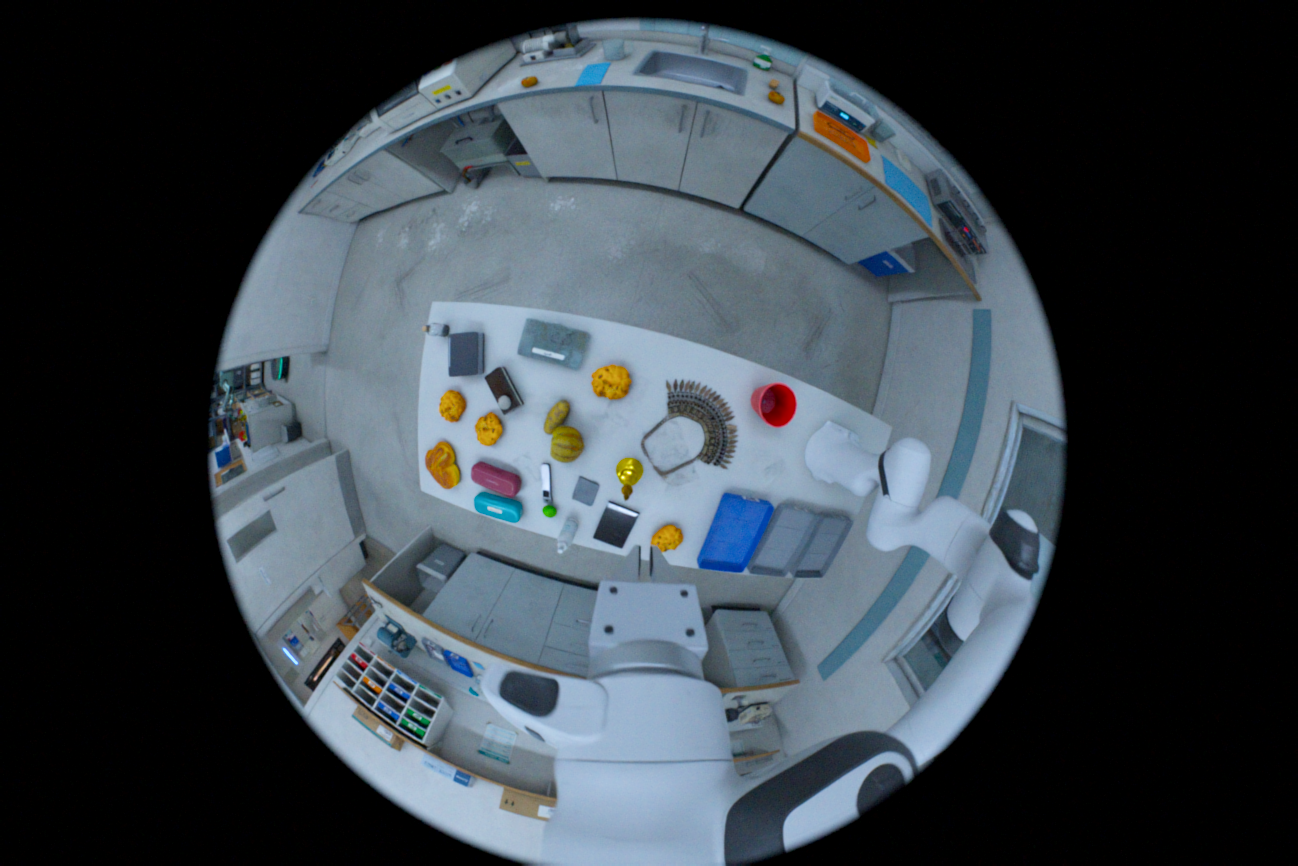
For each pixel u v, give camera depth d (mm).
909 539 324
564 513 794
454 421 698
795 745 947
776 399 673
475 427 691
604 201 1221
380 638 964
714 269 1348
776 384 580
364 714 432
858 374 1480
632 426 715
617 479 758
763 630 1738
